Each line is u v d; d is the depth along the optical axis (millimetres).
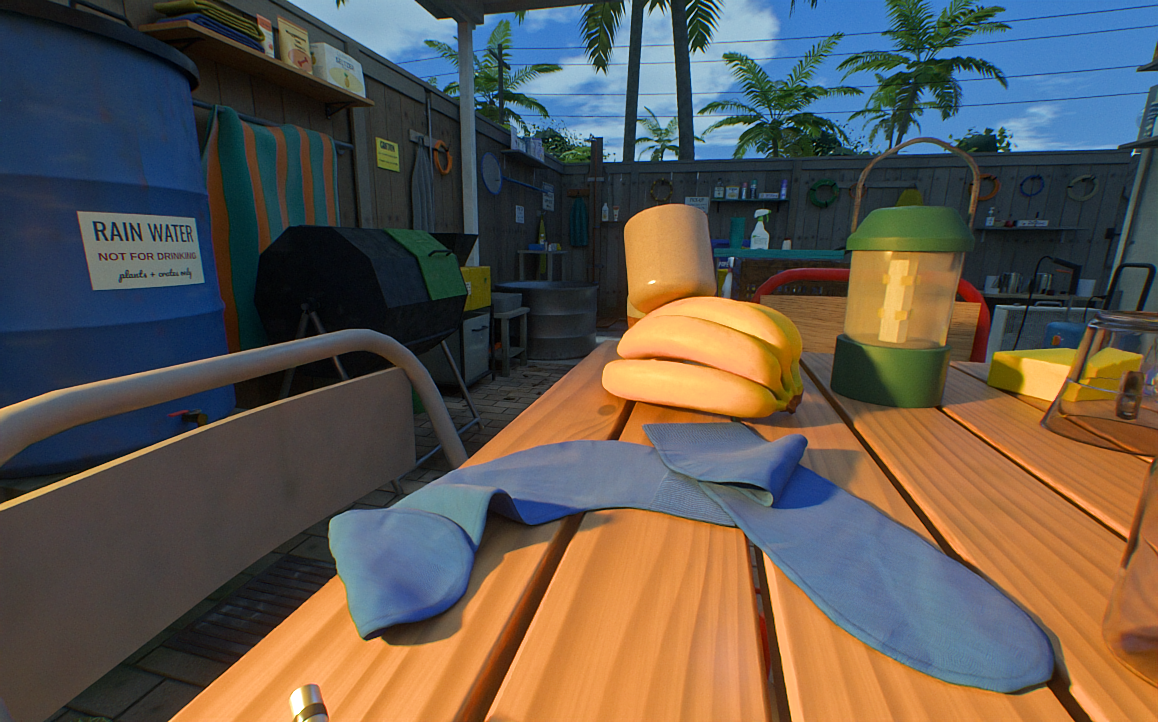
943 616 179
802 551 216
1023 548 226
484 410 2707
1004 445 347
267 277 1754
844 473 299
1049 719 143
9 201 902
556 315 3816
